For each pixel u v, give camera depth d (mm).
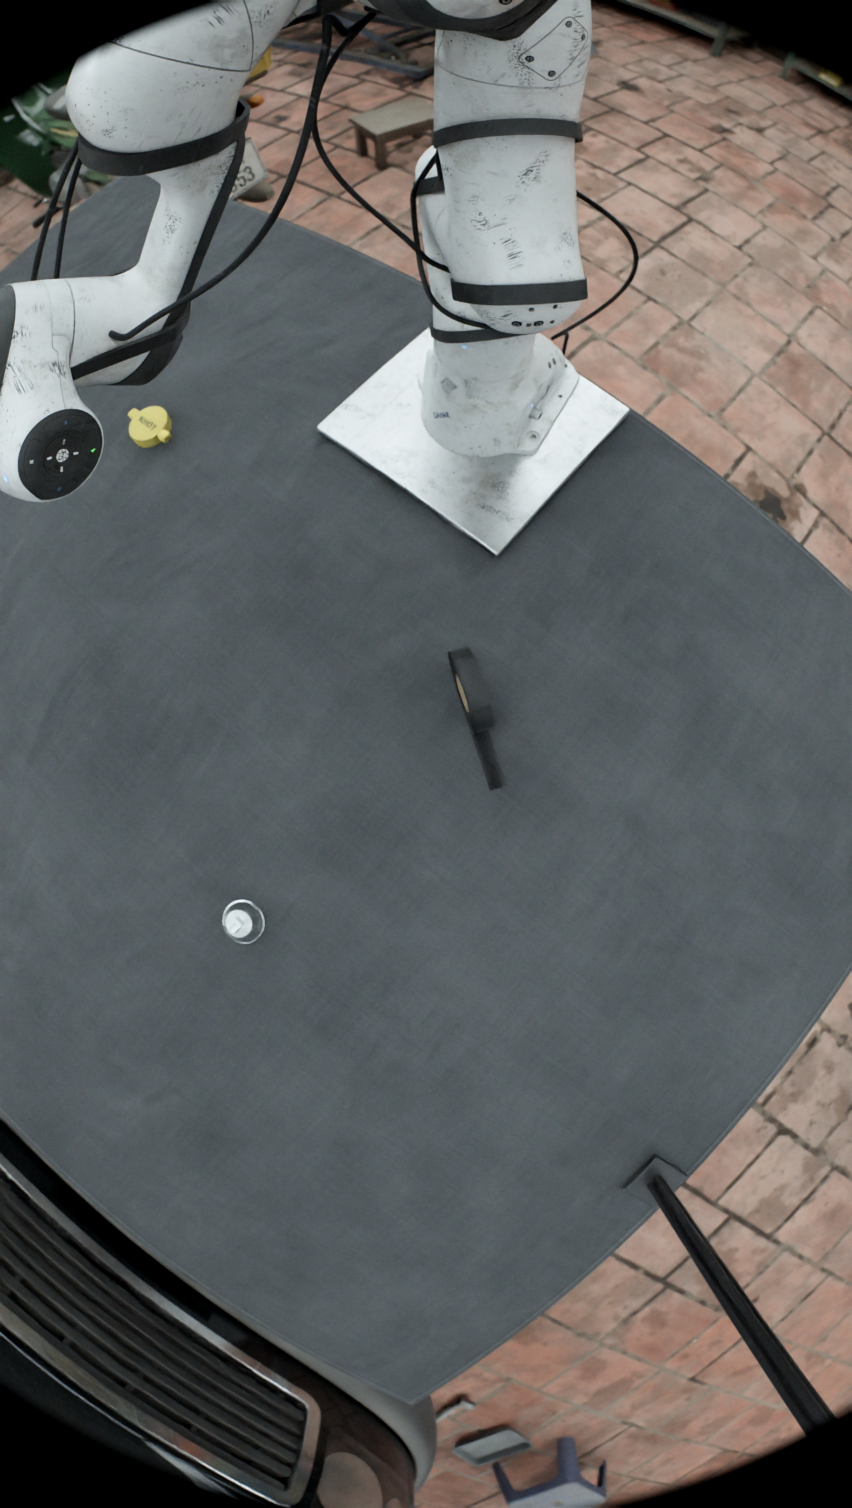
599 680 797
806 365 1755
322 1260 704
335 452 831
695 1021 749
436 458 816
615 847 774
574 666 798
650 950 759
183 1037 742
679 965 757
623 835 775
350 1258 706
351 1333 687
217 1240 705
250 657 797
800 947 759
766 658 803
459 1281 702
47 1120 721
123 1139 721
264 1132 728
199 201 331
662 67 2030
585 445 820
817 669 802
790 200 1882
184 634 800
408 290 868
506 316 480
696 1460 1286
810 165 1938
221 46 197
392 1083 739
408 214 1812
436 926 762
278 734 786
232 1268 699
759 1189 1457
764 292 1794
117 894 762
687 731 790
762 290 1795
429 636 801
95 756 781
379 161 1797
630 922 763
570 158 381
